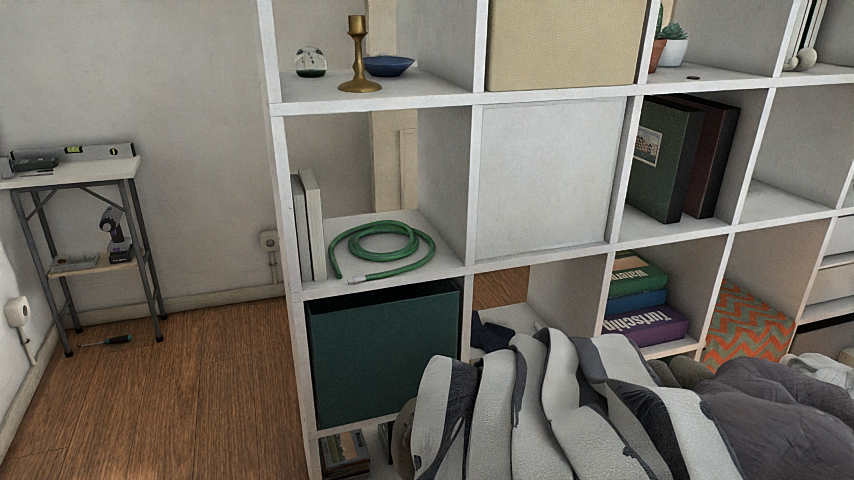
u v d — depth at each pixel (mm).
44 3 1846
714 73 1280
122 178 1924
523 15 980
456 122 1111
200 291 2456
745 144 1321
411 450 686
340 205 2503
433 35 1174
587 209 1243
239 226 2390
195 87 2103
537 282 1651
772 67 1228
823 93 1491
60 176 1875
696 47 1424
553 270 1550
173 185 2228
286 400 1945
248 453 1726
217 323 2373
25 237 1921
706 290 1499
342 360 1168
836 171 1485
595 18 1028
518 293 2636
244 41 2092
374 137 2238
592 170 1202
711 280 1478
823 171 1519
